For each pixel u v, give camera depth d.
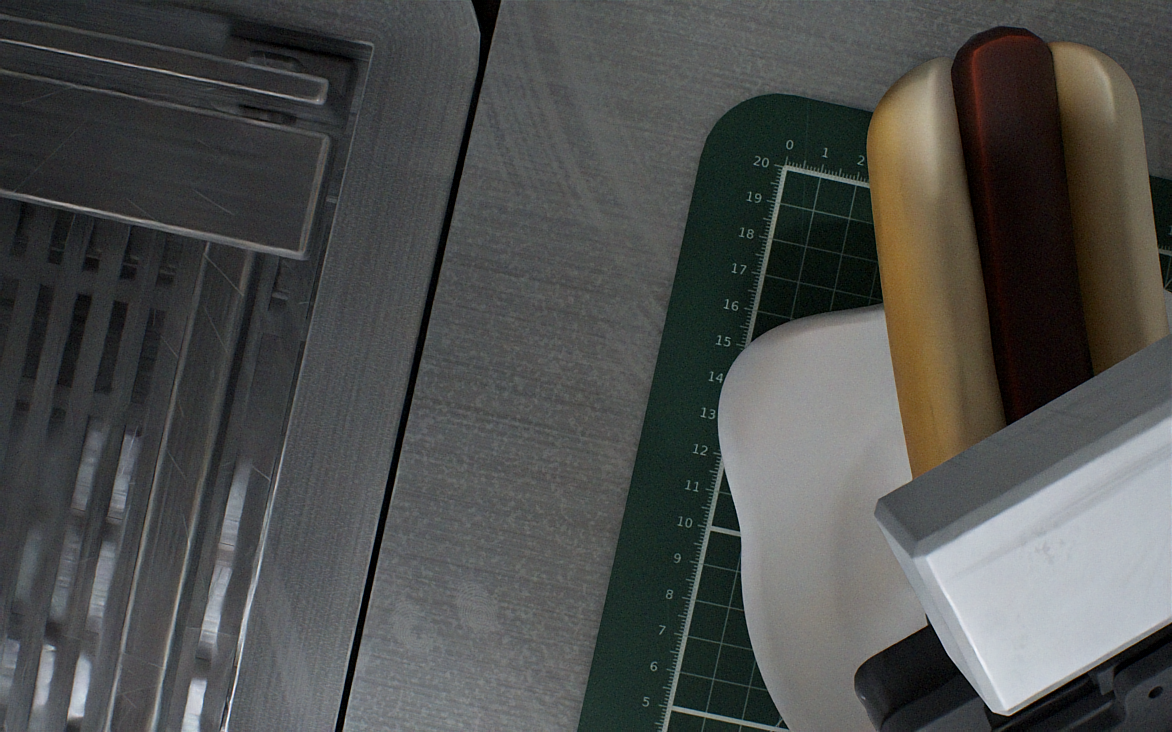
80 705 0.765
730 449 0.431
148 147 0.473
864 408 0.455
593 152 0.472
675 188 0.472
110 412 0.604
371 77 0.473
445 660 0.467
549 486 0.469
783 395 0.436
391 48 0.473
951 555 0.199
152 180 0.473
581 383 0.470
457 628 0.468
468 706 0.467
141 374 0.770
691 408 0.467
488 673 0.467
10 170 0.473
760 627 0.436
